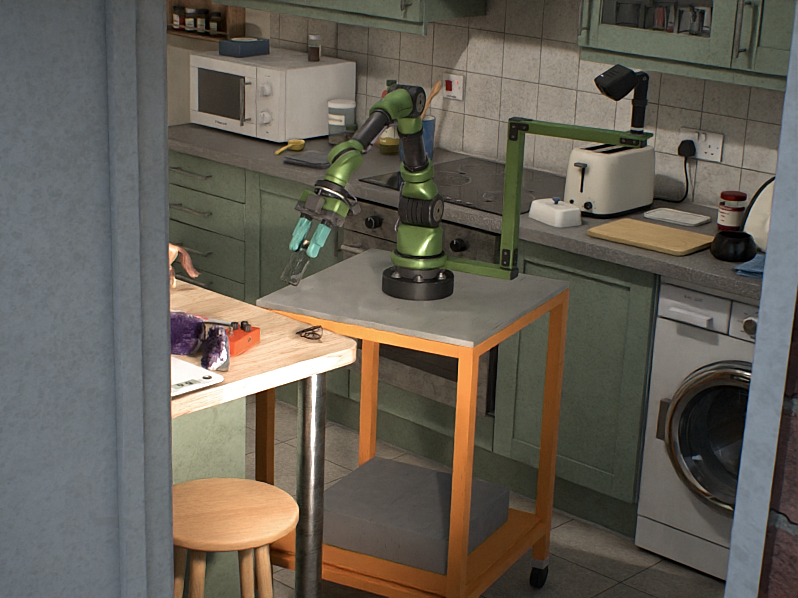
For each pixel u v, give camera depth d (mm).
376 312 3600
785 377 871
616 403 4302
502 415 4598
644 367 4199
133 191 1619
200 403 3048
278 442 5059
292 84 5232
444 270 3784
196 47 6087
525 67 4981
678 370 4145
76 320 1625
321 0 5102
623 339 4236
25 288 1569
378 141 5298
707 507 4130
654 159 4535
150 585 1801
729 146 4529
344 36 5507
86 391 1659
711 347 4056
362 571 3767
